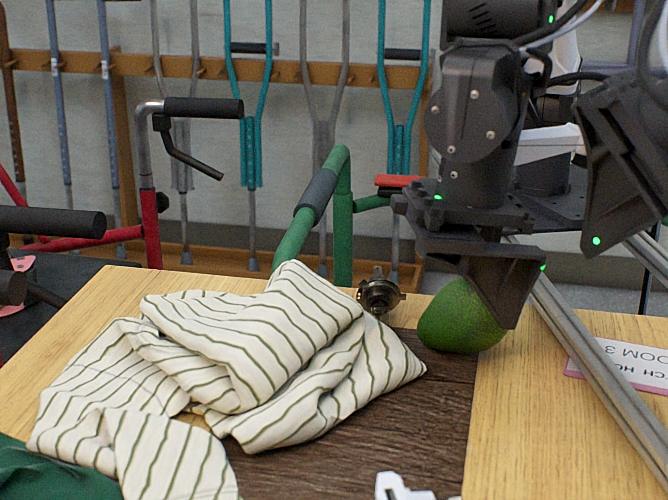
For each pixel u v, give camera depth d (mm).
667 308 2510
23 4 2655
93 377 749
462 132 611
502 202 706
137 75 2522
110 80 2525
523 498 622
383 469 649
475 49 638
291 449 671
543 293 853
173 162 2566
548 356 790
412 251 2714
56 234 993
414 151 2586
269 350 685
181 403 706
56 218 985
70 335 829
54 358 793
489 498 622
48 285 1441
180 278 934
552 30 621
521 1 631
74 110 2767
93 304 883
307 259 2663
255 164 2518
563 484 635
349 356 729
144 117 1443
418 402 725
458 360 782
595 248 662
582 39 2356
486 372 767
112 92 2544
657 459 634
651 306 2522
